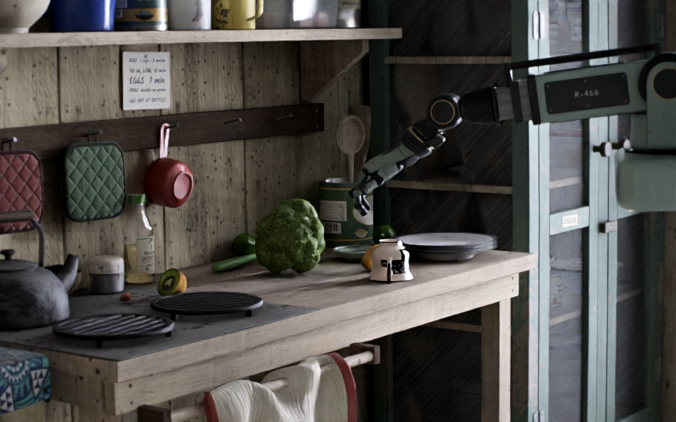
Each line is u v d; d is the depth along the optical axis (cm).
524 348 331.1
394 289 274.2
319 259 293.9
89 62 279.6
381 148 347.8
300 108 329.0
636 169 262.0
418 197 345.8
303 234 289.7
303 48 330.0
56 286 245.4
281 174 328.8
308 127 331.8
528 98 282.0
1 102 262.6
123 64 286.3
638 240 377.0
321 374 252.1
